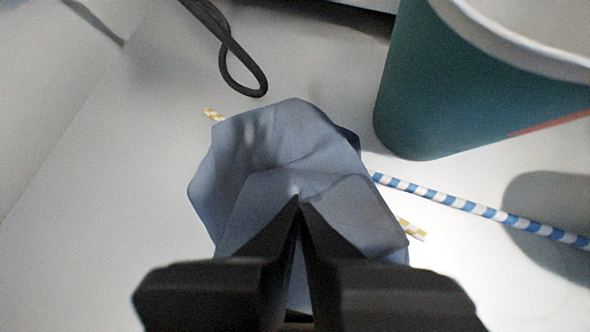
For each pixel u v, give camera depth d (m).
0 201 0.226
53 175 0.212
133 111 0.216
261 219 0.127
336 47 0.197
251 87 0.201
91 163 0.208
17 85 0.206
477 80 0.062
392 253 0.144
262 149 0.169
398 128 0.122
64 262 0.186
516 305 0.131
